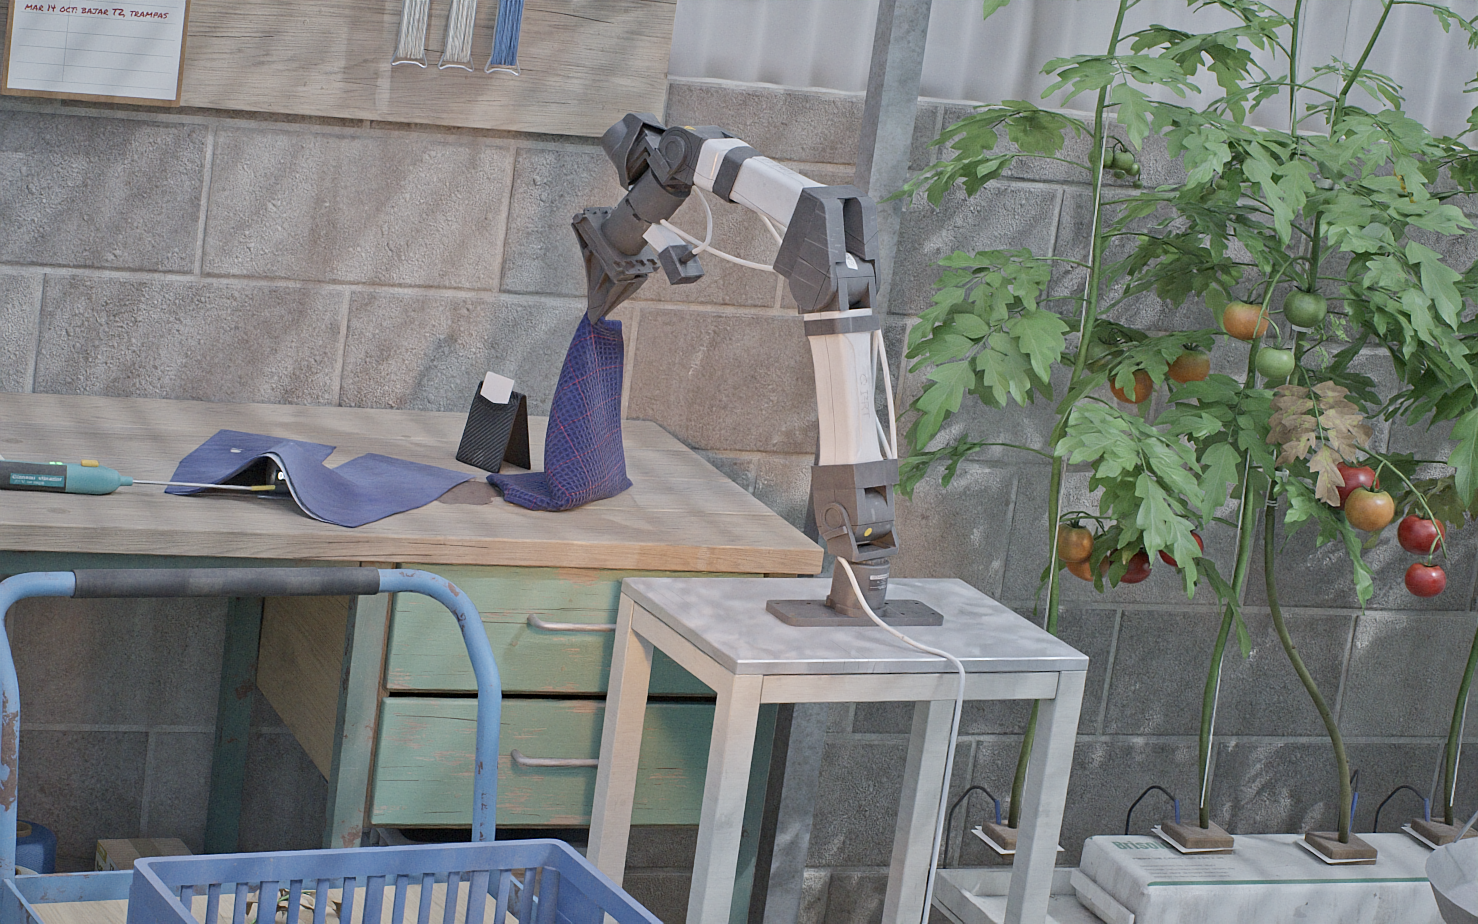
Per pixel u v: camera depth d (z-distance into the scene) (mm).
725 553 4128
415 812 4085
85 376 4440
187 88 4370
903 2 4470
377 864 3011
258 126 4444
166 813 4635
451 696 4464
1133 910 4579
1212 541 5118
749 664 3773
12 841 3089
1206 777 4711
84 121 4356
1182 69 4642
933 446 4910
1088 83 4251
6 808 3082
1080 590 5058
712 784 3812
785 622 3931
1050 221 4885
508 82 4521
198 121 4414
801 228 3939
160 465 4127
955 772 5060
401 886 3033
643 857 4912
